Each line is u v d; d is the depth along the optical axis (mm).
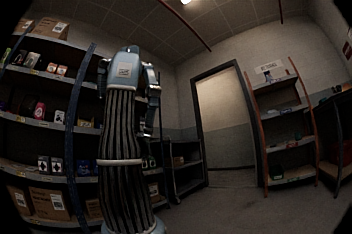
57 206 297
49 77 451
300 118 994
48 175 343
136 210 440
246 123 2552
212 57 2045
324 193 280
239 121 2675
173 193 1292
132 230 374
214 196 1315
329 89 629
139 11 1177
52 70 487
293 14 822
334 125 557
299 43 931
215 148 2985
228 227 609
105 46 1313
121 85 649
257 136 1381
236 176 1983
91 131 736
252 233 435
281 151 1125
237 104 2763
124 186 482
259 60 1450
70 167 514
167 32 1691
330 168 367
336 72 468
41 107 405
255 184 1338
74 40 874
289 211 450
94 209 555
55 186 404
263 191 1037
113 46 1434
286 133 1117
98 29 1195
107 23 1197
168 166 1514
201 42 1988
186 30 1685
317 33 584
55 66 510
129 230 366
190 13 1340
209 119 3236
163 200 1086
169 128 2074
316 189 430
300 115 998
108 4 874
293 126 1058
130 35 1594
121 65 695
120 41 1555
